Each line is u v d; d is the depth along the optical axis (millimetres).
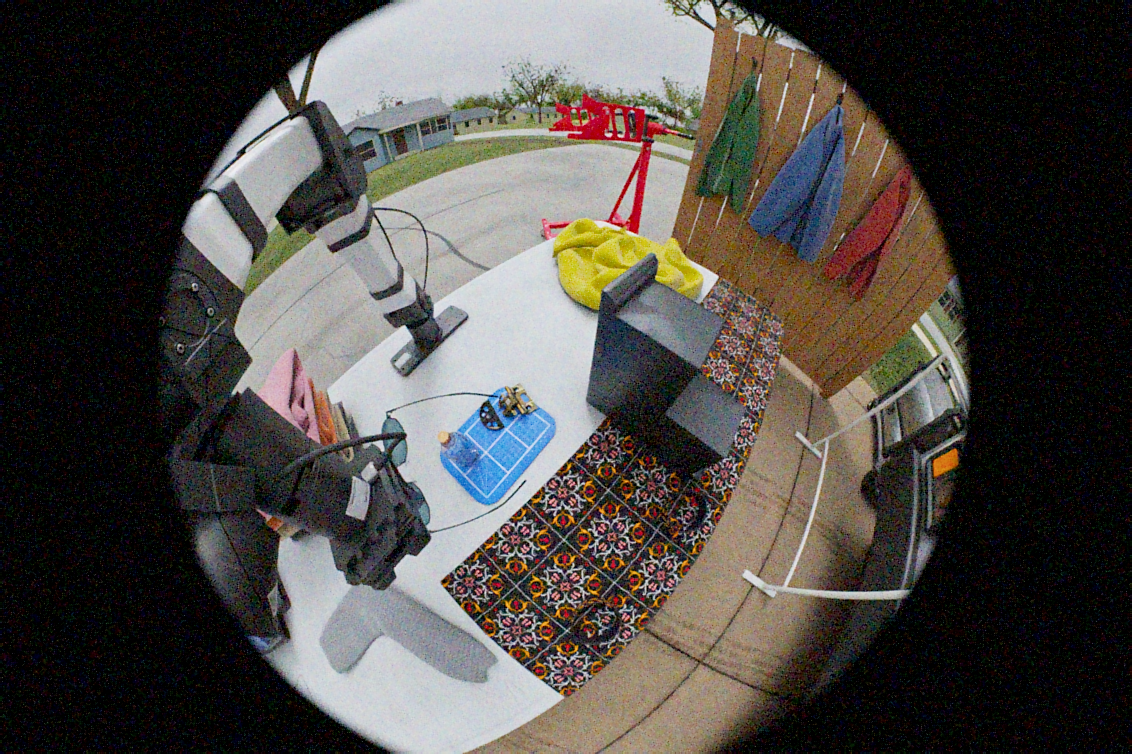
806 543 746
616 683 518
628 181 1696
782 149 607
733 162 790
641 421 331
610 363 292
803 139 484
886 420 865
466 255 2036
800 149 496
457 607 238
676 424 276
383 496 123
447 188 3616
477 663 183
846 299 792
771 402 1221
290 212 121
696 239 1368
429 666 174
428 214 2821
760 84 416
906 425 632
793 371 1350
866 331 753
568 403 417
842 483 877
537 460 364
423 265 1993
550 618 237
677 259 611
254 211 50
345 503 101
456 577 263
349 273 2088
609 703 455
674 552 283
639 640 634
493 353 474
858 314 761
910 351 1583
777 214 780
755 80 402
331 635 152
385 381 438
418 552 124
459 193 3300
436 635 198
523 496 334
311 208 136
